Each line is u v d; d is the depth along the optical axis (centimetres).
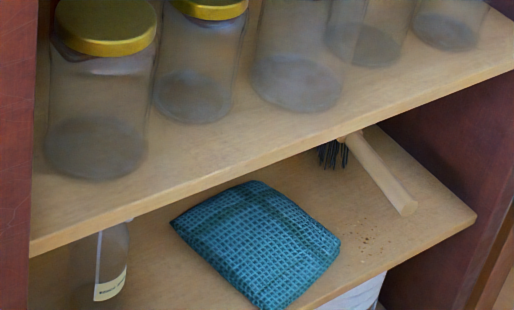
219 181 65.9
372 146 110.7
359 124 74.3
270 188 99.1
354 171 105.9
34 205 59.1
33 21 44.8
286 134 70.2
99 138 66.0
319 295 88.5
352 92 76.7
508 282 140.5
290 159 105.9
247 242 90.5
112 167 63.6
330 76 78.3
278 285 87.5
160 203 62.7
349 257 93.7
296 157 106.4
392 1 92.3
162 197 62.5
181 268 88.6
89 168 63.1
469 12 93.0
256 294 85.9
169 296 85.3
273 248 90.7
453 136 103.8
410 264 114.9
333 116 73.3
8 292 55.0
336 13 88.1
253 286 86.4
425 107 106.7
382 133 113.3
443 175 106.5
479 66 84.0
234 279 87.2
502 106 96.7
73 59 74.1
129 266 87.7
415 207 93.3
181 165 65.0
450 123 103.8
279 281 87.9
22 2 43.7
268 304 85.2
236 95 73.5
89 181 62.0
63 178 61.8
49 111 67.8
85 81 71.8
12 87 46.3
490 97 97.8
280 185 101.6
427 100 79.6
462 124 102.2
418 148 109.2
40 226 57.6
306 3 88.9
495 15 93.4
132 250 89.5
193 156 66.1
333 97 75.6
